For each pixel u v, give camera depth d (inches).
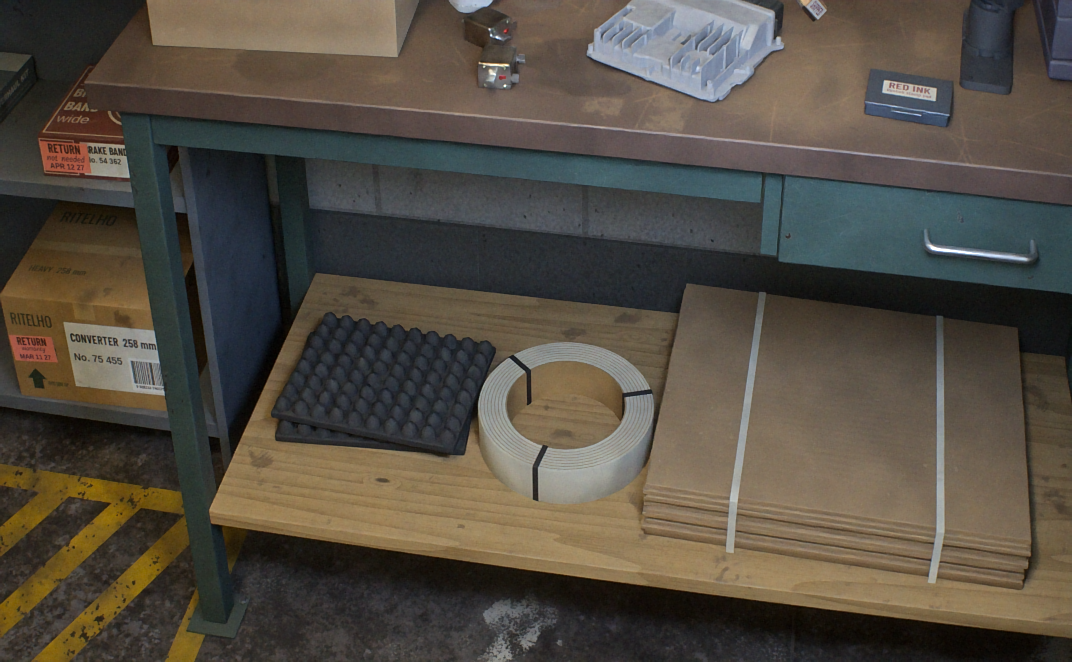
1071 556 91.42
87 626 100.32
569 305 111.05
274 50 81.69
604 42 79.86
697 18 81.09
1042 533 92.97
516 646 99.07
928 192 74.50
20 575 103.81
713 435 94.73
